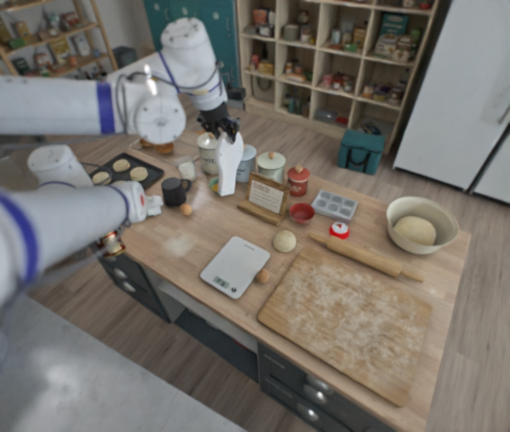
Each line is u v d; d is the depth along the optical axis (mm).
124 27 4215
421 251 1074
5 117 507
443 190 2649
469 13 1821
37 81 525
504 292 1978
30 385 868
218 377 1701
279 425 1536
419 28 2384
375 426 944
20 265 263
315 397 1031
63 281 2164
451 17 1878
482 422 1510
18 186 1761
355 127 3129
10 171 1688
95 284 2138
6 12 2831
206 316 1387
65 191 443
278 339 946
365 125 3082
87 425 797
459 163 2392
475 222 2390
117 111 567
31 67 3490
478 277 2060
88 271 2214
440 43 1989
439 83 2132
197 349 1810
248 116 3621
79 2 3642
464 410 1548
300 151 3110
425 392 831
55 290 2116
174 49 657
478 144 2233
